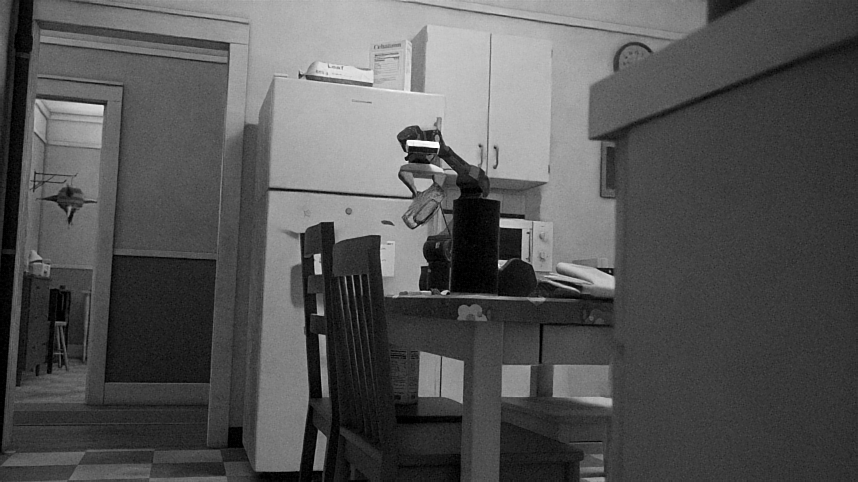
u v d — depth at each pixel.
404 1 4.441
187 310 5.587
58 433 4.282
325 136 3.468
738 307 0.443
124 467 3.506
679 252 0.499
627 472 0.542
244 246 4.134
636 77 0.546
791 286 0.405
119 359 5.445
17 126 3.772
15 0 3.882
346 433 1.856
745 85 0.447
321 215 3.444
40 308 6.785
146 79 5.600
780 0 0.415
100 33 4.066
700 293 0.476
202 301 5.619
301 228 3.416
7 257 3.728
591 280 1.574
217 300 4.065
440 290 2.231
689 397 0.481
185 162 5.641
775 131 0.422
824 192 0.387
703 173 0.480
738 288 0.444
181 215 5.613
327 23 4.325
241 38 4.174
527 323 1.587
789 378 0.403
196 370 5.581
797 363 0.398
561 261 4.630
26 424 4.504
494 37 4.235
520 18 4.647
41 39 5.406
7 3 3.795
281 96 3.425
